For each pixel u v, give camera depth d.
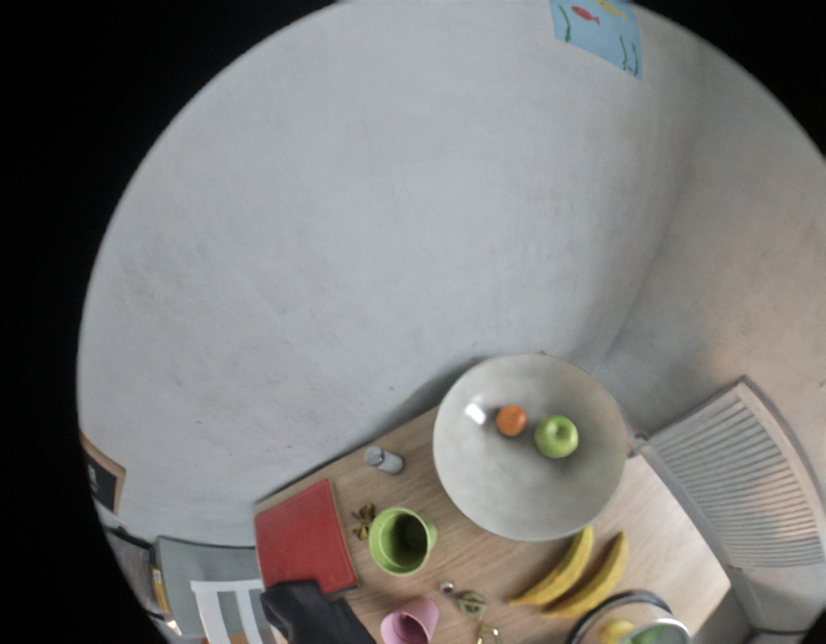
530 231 0.252
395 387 0.351
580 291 0.427
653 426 0.811
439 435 0.294
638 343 0.720
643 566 0.207
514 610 0.203
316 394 0.261
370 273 0.194
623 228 0.328
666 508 0.250
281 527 0.259
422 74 0.060
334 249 0.154
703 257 0.346
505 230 0.235
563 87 0.092
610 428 0.282
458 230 0.208
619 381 0.919
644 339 0.684
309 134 0.065
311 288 0.166
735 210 0.196
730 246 0.260
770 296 0.215
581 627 0.168
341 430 0.348
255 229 0.093
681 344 0.543
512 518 0.246
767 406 0.299
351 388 0.295
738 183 0.145
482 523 0.217
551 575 0.215
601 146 0.170
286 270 0.137
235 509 0.291
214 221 0.060
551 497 0.274
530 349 0.503
